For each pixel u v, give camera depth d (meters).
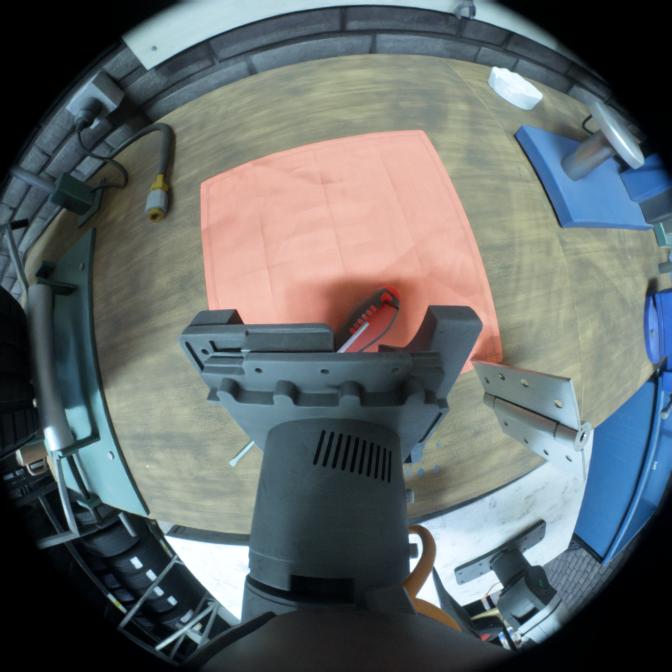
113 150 0.213
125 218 0.221
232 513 0.212
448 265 0.200
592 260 0.190
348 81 0.206
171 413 0.215
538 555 0.230
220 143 0.214
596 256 0.189
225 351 0.080
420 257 0.201
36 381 0.131
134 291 0.219
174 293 0.215
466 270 0.199
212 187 0.212
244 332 0.071
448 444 0.201
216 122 0.215
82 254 0.216
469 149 0.199
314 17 0.129
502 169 0.197
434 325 0.076
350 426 0.070
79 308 0.215
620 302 0.186
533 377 0.115
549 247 0.195
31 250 0.248
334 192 0.205
